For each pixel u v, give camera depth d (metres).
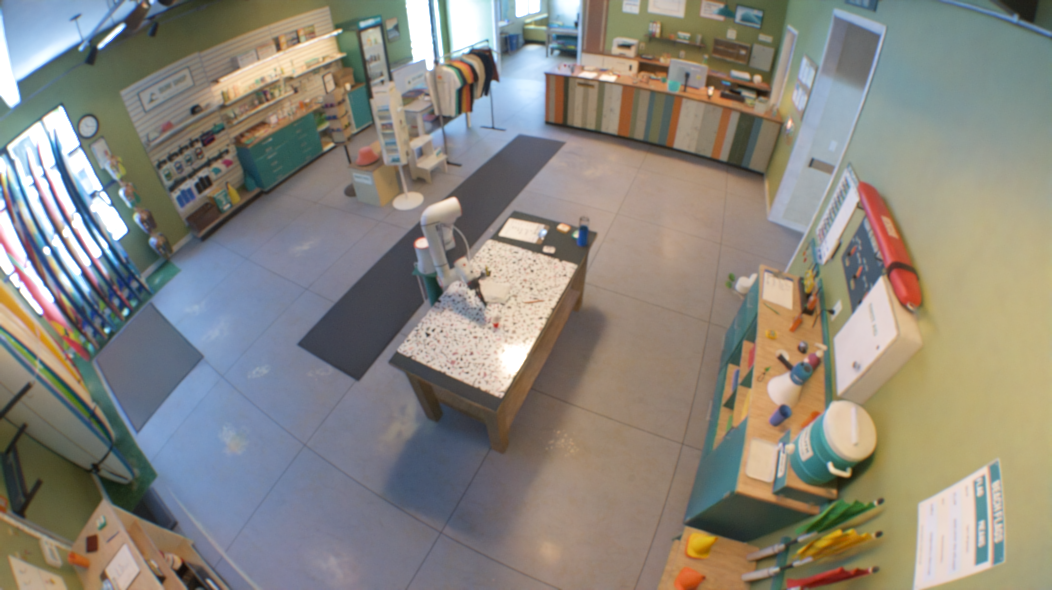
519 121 6.369
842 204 2.133
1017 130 0.551
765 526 1.647
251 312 3.497
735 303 3.421
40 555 0.744
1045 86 0.369
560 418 2.727
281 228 4.480
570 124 6.062
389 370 3.036
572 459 2.508
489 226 4.294
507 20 9.402
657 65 6.636
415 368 2.116
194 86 3.746
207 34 3.578
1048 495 0.264
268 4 4.158
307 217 4.610
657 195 4.691
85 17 1.323
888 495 0.932
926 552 0.608
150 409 2.651
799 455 1.319
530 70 8.725
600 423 2.685
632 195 4.688
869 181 1.785
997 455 0.499
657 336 3.200
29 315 1.899
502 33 9.526
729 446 1.855
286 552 1.999
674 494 2.283
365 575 1.952
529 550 2.093
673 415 2.691
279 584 1.837
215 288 3.761
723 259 3.849
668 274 3.711
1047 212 0.444
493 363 2.131
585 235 2.716
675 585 1.634
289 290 3.699
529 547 2.106
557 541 2.127
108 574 1.001
